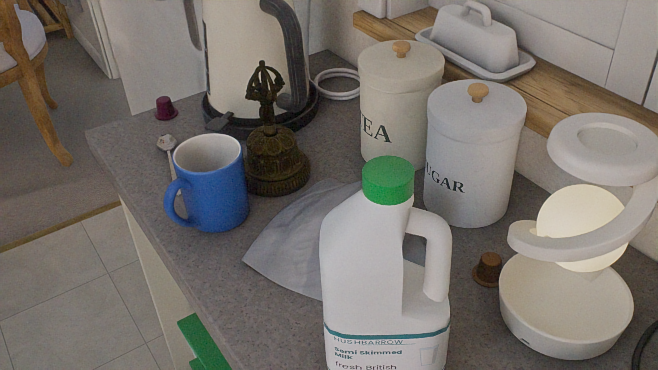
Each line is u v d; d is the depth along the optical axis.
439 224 0.501
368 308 0.519
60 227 2.168
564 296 0.646
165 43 1.409
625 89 0.740
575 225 0.545
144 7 1.443
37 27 2.340
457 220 0.753
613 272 0.648
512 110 0.690
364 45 1.046
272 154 0.796
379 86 0.772
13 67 2.189
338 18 1.083
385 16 0.961
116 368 1.709
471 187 0.718
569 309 0.633
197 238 0.765
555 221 0.557
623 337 0.626
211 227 0.761
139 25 1.540
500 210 0.756
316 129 0.941
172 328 1.267
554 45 0.803
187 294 0.716
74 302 1.901
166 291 1.206
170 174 0.869
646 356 0.608
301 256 0.692
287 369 0.614
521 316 0.611
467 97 0.713
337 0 1.064
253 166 0.817
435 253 0.516
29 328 1.830
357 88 1.004
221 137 0.769
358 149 0.896
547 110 0.743
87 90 2.915
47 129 2.363
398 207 0.475
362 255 0.487
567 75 0.804
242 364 0.621
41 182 2.378
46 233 2.147
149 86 1.692
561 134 0.523
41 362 1.735
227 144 0.772
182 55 1.336
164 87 1.562
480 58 0.809
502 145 0.687
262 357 0.626
